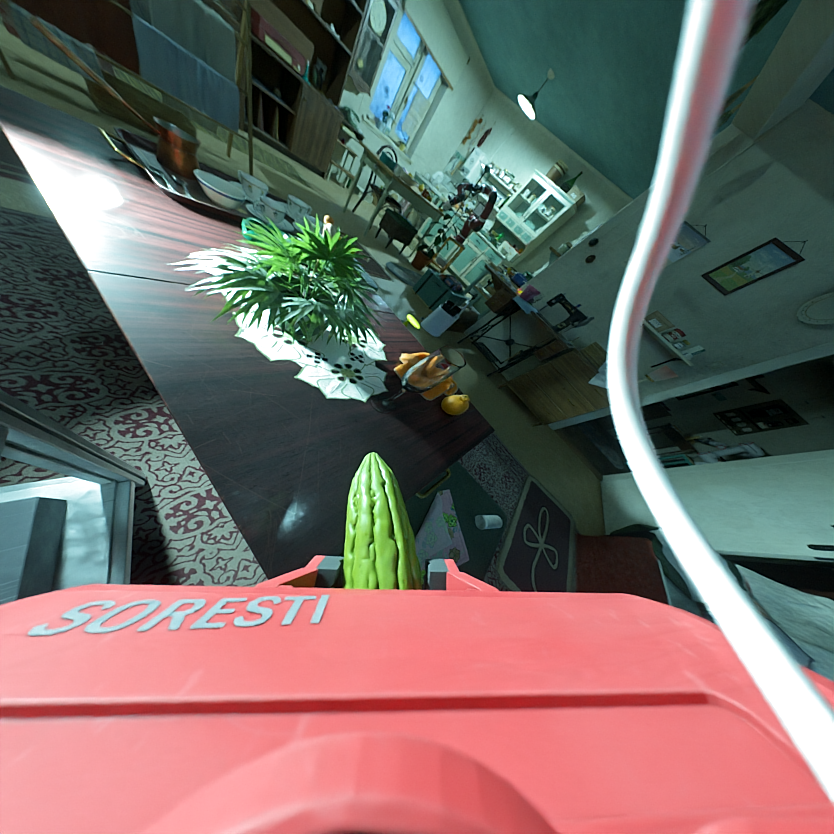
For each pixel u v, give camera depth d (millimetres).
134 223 387
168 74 1335
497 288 2047
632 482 2163
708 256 1512
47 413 562
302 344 441
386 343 613
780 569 1730
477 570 552
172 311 335
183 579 531
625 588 1137
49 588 364
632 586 1134
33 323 642
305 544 264
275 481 283
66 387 606
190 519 593
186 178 534
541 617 64
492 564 1038
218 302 389
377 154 2549
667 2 1262
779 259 1360
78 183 371
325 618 59
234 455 275
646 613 69
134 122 1438
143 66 1280
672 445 3558
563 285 2026
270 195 704
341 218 2662
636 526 1452
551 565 1243
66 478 446
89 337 695
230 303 315
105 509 445
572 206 3156
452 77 3051
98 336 709
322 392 402
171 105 1577
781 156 1254
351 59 2428
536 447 2026
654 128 1926
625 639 58
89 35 1179
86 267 305
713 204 1433
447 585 100
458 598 71
